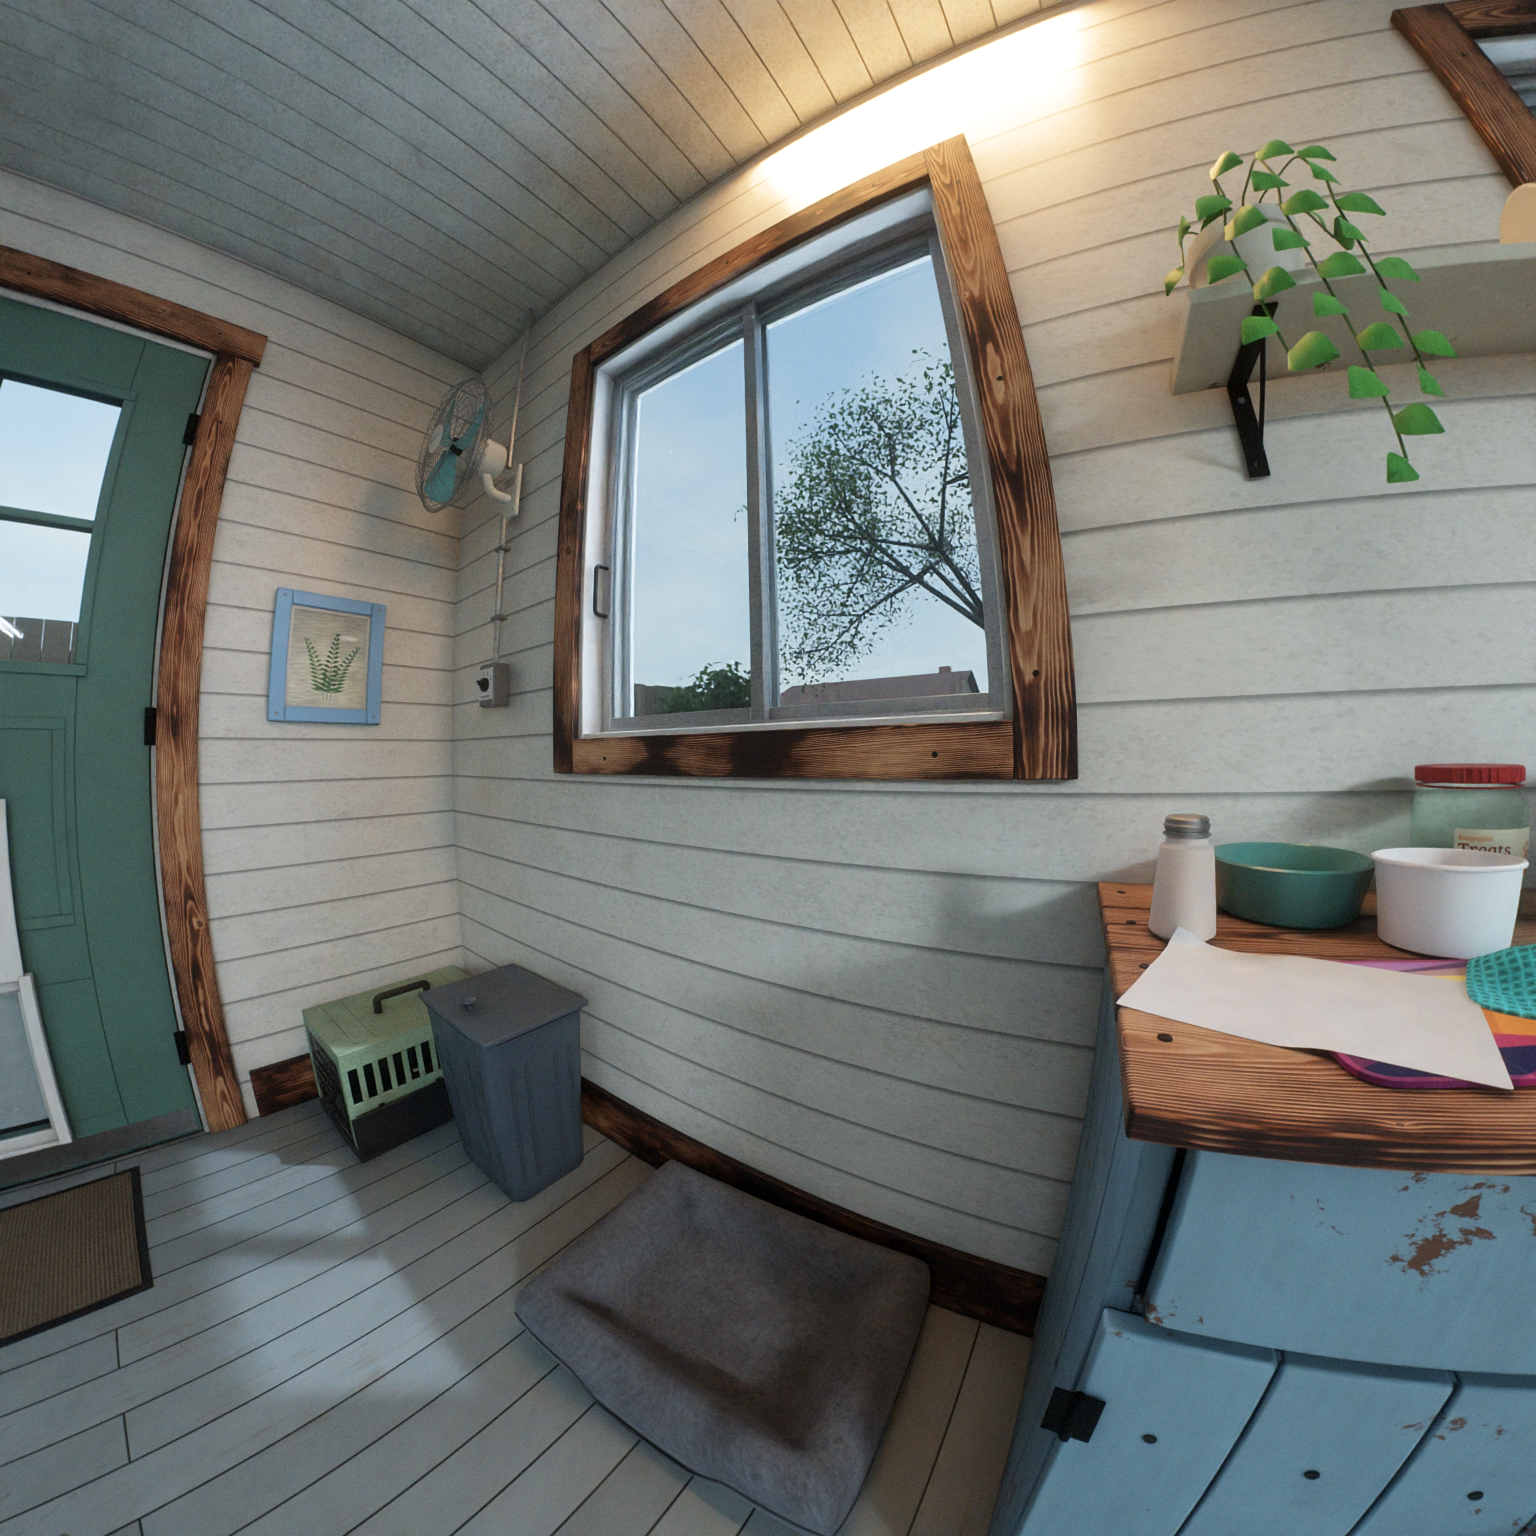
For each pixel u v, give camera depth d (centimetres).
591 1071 111.3
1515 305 20.6
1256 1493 10.6
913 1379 48.9
